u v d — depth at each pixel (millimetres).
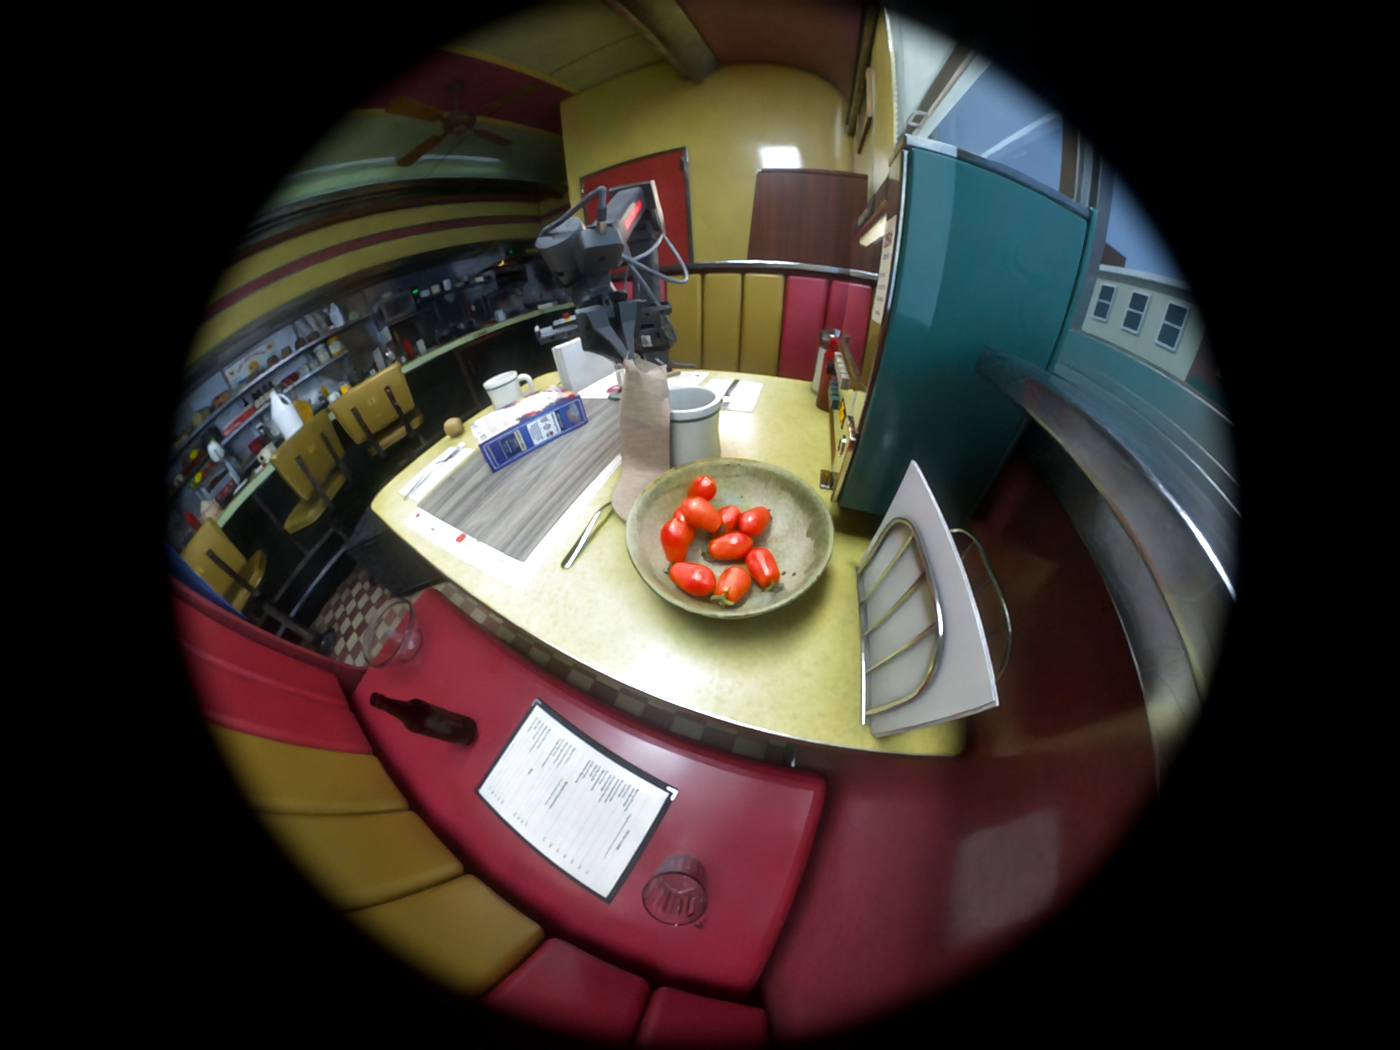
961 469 180
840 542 288
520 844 228
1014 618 137
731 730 728
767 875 215
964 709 80
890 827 155
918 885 77
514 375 557
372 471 1239
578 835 255
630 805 298
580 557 290
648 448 343
